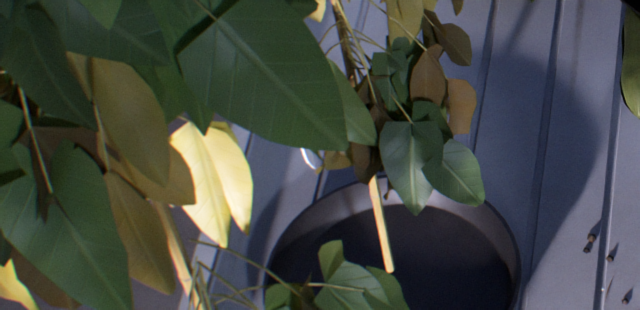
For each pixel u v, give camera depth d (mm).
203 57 536
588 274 1361
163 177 565
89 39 514
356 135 1053
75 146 575
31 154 572
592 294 1347
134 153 549
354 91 1033
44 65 511
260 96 548
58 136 569
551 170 1436
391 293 784
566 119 1476
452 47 1121
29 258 573
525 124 1473
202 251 1328
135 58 523
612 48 1534
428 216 1399
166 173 564
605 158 1444
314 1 585
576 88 1501
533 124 1472
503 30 1552
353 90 1033
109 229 569
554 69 1522
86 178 569
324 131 566
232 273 1365
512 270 1342
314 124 562
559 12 1572
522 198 1416
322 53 544
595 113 1480
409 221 1396
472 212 1388
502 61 1525
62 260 576
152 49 528
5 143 578
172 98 560
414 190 1065
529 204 1411
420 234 1387
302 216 1368
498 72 1516
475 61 1526
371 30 1555
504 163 1442
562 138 1461
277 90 550
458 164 1063
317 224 1383
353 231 1390
